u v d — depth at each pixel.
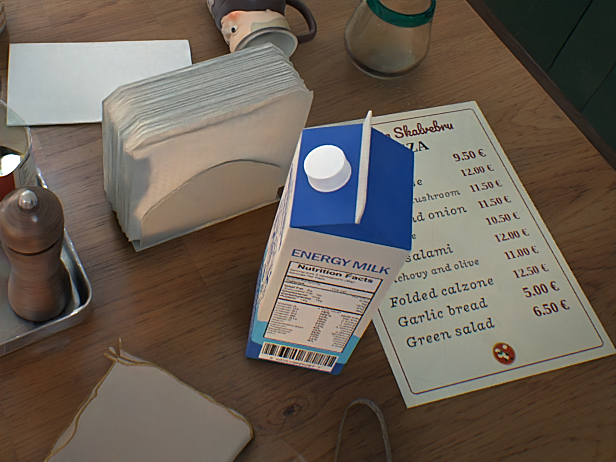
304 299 0.626
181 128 0.668
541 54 1.898
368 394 0.719
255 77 0.705
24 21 0.941
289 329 0.669
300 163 0.583
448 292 0.788
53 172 0.821
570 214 0.862
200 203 0.763
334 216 0.545
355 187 0.554
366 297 0.609
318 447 0.686
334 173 0.550
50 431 0.670
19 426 0.669
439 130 0.911
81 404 0.675
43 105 0.864
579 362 0.759
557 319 0.784
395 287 0.785
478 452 0.699
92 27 0.947
